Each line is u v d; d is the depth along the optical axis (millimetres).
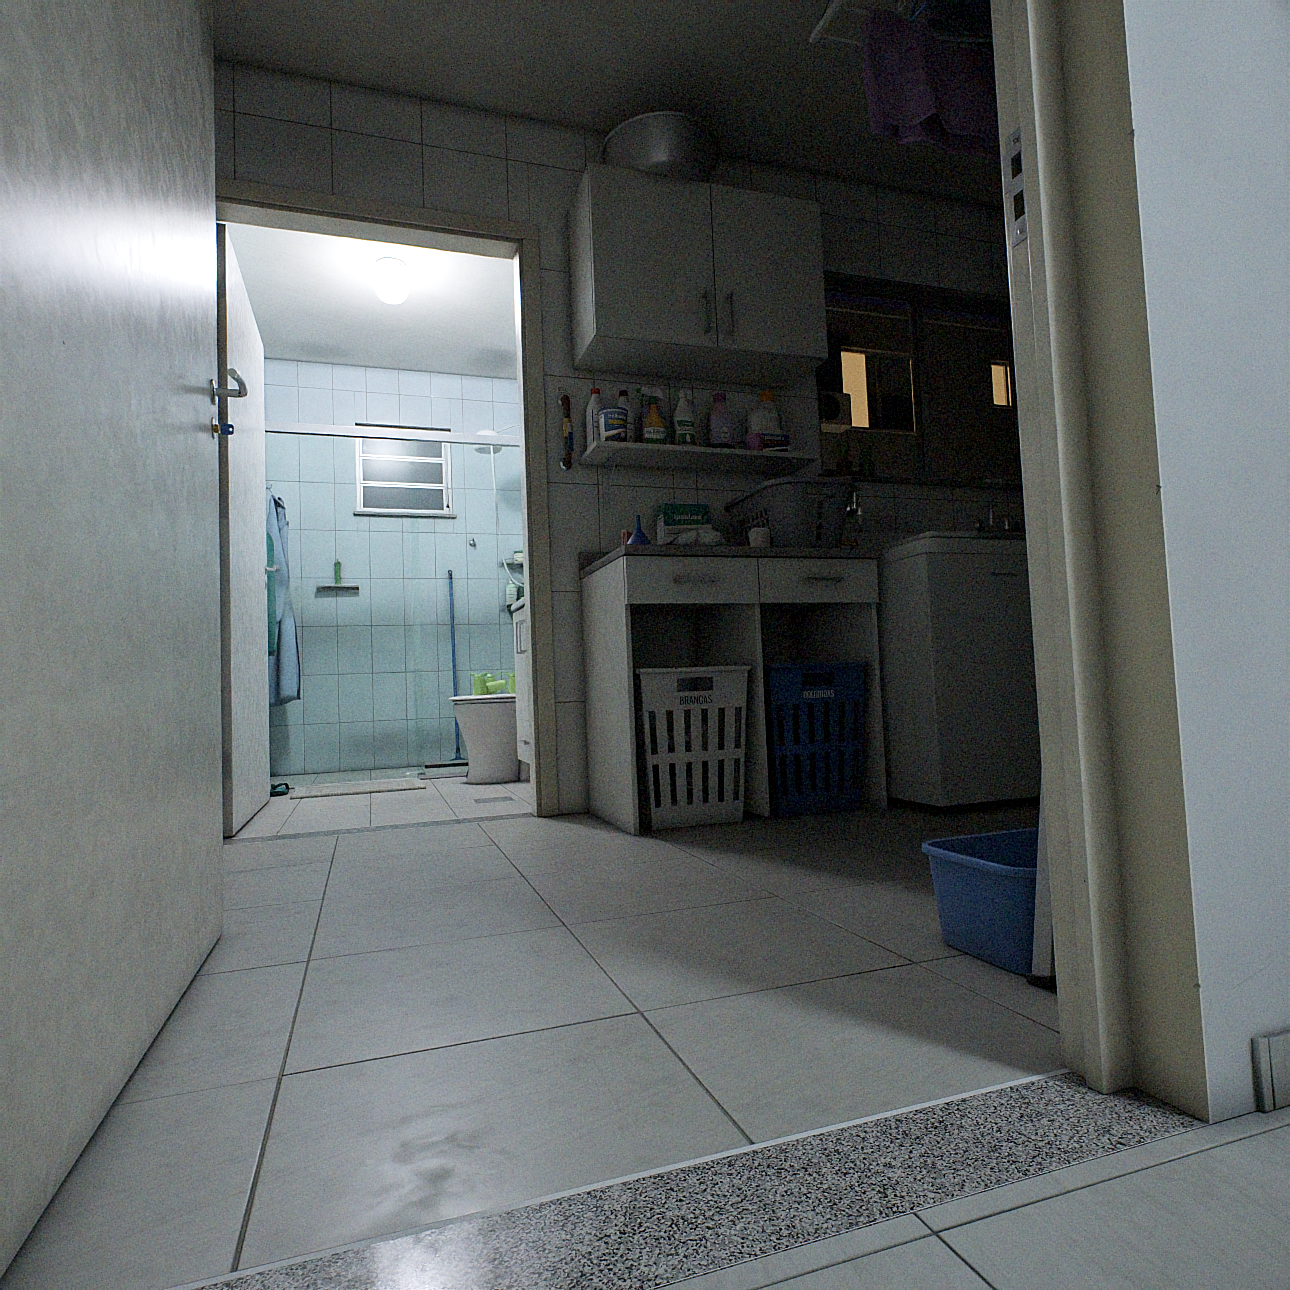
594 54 2746
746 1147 774
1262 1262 599
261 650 3493
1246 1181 694
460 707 3992
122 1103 914
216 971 1351
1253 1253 609
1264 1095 797
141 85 1106
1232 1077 795
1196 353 846
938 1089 869
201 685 1410
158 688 1124
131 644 1001
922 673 2621
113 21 985
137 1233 685
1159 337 830
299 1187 740
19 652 681
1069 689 873
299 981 1288
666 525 2971
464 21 2590
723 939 1409
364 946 1455
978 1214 665
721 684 2584
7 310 673
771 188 3362
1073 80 906
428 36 2643
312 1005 1182
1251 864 823
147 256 1116
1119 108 852
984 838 1419
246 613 3089
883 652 2815
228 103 2704
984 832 2270
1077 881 869
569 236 3037
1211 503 838
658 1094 884
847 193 3483
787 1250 632
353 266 4025
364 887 1911
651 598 2485
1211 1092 785
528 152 3031
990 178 3523
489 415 5486
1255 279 883
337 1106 885
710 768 2569
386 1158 781
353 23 2581
